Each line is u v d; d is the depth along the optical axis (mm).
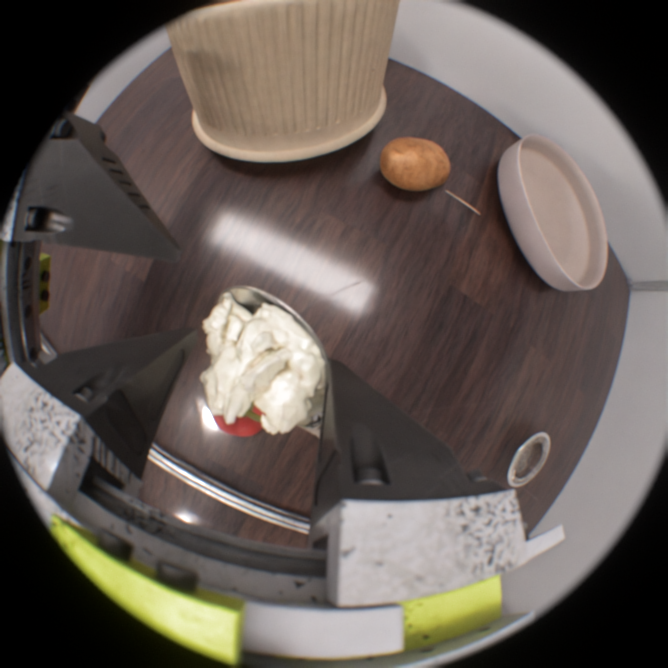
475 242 324
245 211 294
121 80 202
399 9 152
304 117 197
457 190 317
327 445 64
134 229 56
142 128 259
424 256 318
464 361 333
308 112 192
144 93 246
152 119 260
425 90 301
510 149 263
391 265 315
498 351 338
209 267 295
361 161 302
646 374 276
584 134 193
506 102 262
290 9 64
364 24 93
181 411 302
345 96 183
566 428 372
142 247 60
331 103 187
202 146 279
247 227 296
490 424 346
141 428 59
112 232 51
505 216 327
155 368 65
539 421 359
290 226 301
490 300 331
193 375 301
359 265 311
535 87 184
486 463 352
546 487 383
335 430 59
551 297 344
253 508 299
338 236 307
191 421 304
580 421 378
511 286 334
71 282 267
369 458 56
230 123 194
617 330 380
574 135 215
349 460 50
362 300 315
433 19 152
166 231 68
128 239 56
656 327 267
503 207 293
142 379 58
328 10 70
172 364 78
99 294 277
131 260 281
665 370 210
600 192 273
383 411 72
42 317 259
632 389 312
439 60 247
